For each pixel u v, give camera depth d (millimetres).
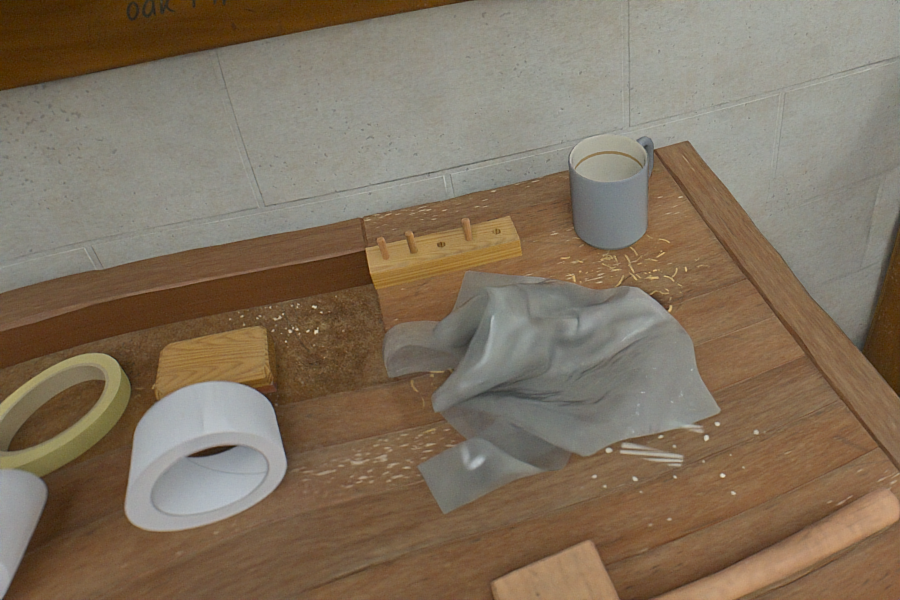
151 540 437
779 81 1010
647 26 878
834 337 671
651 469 539
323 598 414
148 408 571
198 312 674
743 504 510
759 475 535
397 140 792
